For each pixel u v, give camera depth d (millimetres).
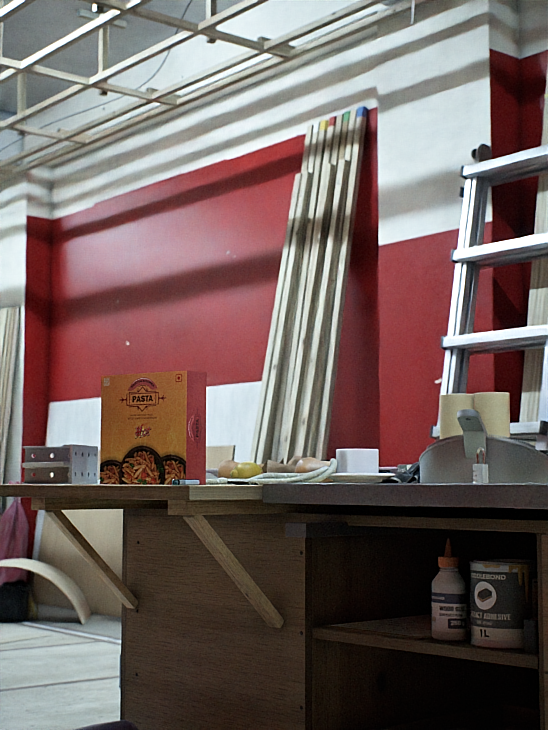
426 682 2343
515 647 1882
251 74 5760
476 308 4641
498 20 4724
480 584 1914
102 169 7265
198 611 2358
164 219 6704
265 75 6012
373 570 2265
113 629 5957
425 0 4871
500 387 4572
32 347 7577
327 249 5341
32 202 7651
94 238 7288
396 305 4982
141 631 2490
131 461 2310
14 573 7108
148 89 6135
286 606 2175
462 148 4749
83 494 2191
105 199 7216
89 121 7060
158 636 2447
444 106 4839
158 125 6810
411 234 4940
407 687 2306
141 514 2517
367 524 2042
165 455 2264
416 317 4889
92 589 6735
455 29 4818
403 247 4971
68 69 6872
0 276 7841
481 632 1907
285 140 5909
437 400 4771
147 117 6446
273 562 2208
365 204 5432
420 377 4851
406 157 4990
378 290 5332
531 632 1832
